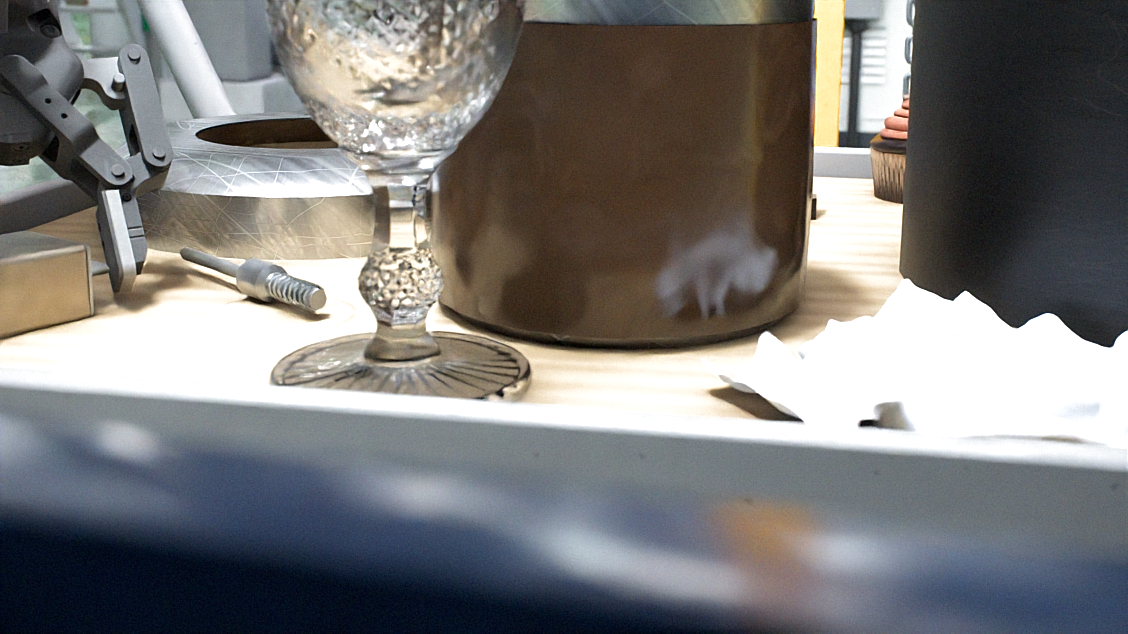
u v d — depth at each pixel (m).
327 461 0.090
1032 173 0.502
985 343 0.450
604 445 0.357
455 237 0.502
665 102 0.459
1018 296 0.513
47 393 0.385
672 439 0.353
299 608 0.076
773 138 0.483
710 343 0.491
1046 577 0.074
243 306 0.536
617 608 0.071
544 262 0.475
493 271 0.488
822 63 1.258
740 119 0.471
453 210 0.501
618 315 0.474
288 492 0.085
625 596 0.071
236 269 0.555
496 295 0.489
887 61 3.121
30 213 0.684
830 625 0.069
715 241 0.475
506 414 0.363
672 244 0.470
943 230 0.548
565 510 0.082
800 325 0.517
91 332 0.497
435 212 0.520
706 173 0.468
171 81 5.721
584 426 0.358
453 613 0.073
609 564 0.075
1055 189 0.496
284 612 0.076
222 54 5.675
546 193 0.470
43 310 0.500
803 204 0.508
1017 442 0.345
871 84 3.137
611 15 0.454
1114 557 0.077
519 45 0.466
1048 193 0.498
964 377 0.420
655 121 0.460
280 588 0.076
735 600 0.071
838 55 1.254
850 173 0.864
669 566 0.075
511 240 0.480
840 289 0.573
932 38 0.553
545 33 0.460
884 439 0.346
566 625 0.072
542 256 0.475
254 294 0.538
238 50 5.659
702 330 0.480
